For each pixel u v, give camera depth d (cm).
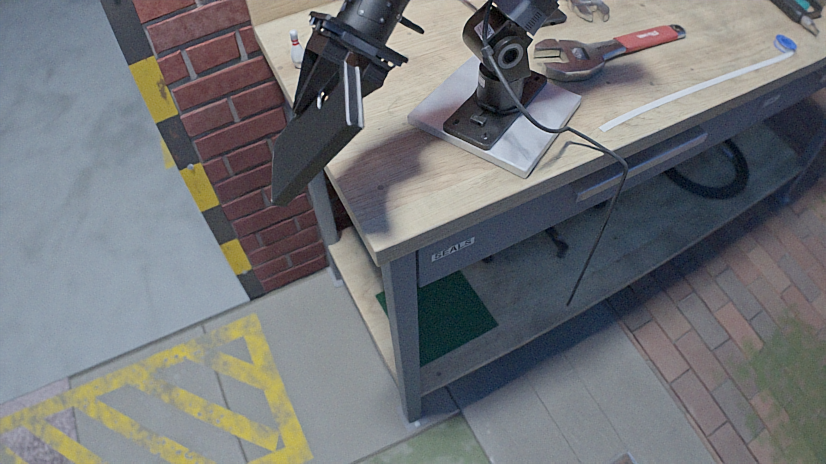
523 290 136.2
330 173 69.3
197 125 104.7
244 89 104.5
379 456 129.7
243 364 146.5
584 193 75.0
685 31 87.0
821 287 151.6
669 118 73.5
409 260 70.7
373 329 131.1
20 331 152.6
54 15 299.3
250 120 110.8
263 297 160.8
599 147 68.7
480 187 66.0
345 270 142.0
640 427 130.0
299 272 161.0
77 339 151.2
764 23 93.3
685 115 74.0
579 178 76.4
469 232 73.1
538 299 134.4
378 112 75.3
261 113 111.3
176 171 195.3
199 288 162.6
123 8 77.7
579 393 137.6
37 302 159.8
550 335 149.3
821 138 148.3
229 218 129.5
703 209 150.2
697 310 150.7
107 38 267.0
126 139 209.2
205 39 91.6
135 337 151.9
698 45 86.3
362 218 63.7
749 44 87.5
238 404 139.0
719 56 84.3
